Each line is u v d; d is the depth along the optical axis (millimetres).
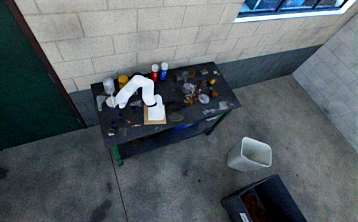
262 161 2239
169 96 1817
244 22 1833
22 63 1276
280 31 2227
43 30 1145
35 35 1152
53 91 1617
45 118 1893
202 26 1656
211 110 1826
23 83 1421
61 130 2205
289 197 1816
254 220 2024
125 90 1261
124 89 1264
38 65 1340
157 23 1440
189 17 1512
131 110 1630
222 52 2139
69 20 1157
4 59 1201
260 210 2092
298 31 2398
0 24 1021
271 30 2134
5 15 994
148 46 1610
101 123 1541
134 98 1729
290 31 2320
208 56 2092
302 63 3494
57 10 1080
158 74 1936
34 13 1046
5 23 1027
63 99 1756
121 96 1282
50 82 1518
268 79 3510
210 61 2195
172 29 1552
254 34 2071
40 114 1809
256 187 2225
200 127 2485
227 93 1983
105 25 1282
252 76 3082
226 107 1882
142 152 2163
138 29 1419
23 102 1587
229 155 2461
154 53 1714
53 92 1627
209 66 2147
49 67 1378
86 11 1154
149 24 1419
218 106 1869
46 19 1098
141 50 1623
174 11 1406
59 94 1678
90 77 1653
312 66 3353
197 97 1877
